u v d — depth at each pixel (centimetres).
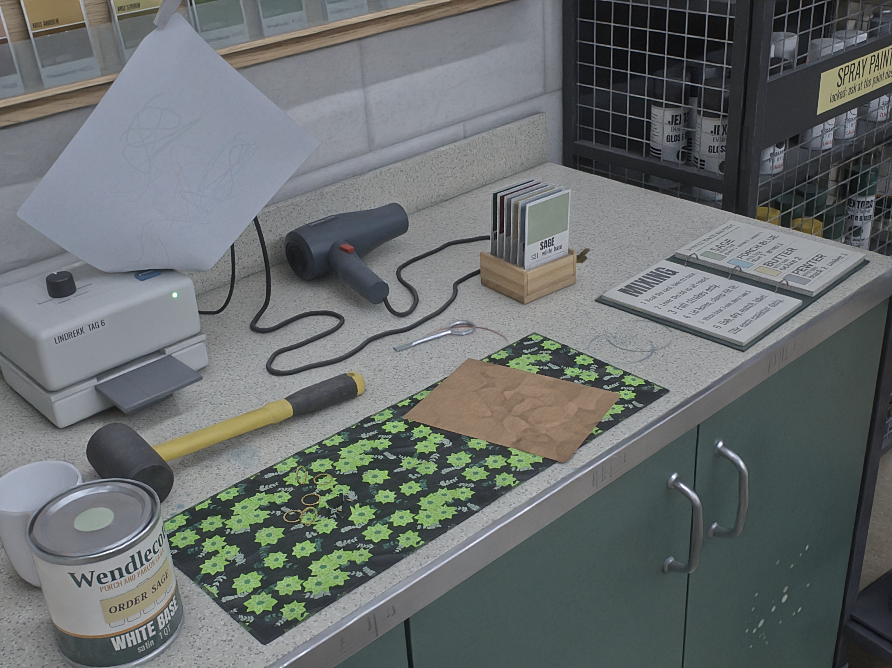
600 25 194.1
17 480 100.1
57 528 87.7
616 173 199.9
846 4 245.4
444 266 157.7
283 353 136.9
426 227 171.4
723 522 140.7
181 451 113.4
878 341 156.3
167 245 125.6
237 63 146.1
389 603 95.7
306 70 156.1
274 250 160.2
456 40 173.9
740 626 155.3
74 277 129.5
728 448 132.3
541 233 143.0
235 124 120.5
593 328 138.0
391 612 96.3
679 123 186.2
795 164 198.6
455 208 178.0
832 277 144.5
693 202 174.2
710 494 135.6
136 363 127.3
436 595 100.1
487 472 111.1
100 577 84.8
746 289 143.3
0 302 124.5
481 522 104.2
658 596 134.9
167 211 123.8
